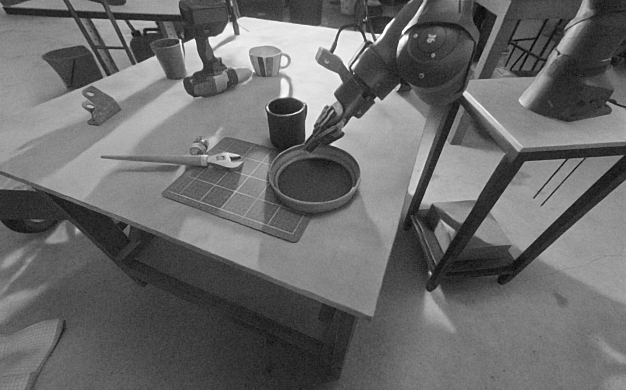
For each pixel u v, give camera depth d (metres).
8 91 2.533
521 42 3.573
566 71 0.696
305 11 1.779
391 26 0.467
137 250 1.112
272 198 0.532
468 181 1.757
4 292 1.241
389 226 0.491
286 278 0.421
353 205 0.525
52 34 3.621
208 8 0.666
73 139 0.666
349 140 0.670
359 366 1.044
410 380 1.014
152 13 1.543
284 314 0.951
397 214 0.510
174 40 0.880
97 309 1.187
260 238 0.472
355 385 1.002
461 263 1.180
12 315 1.173
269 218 0.498
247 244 0.463
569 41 0.678
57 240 1.429
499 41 1.519
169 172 0.587
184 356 1.064
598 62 0.666
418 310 1.191
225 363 1.048
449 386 1.003
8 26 3.784
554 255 1.385
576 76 0.695
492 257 1.191
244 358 1.060
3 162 0.604
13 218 1.204
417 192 1.279
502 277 1.249
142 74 0.927
